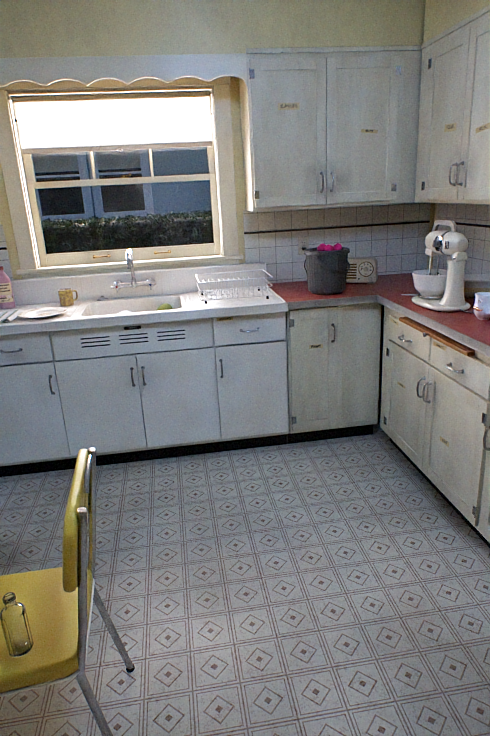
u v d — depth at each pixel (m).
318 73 2.803
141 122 3.047
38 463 3.020
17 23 2.554
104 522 2.537
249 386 2.975
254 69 2.751
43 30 2.579
